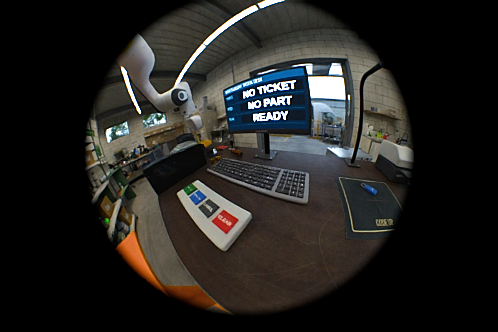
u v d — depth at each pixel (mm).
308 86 236
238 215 164
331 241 78
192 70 1944
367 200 100
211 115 2753
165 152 3574
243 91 388
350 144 1176
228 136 2898
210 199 211
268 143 496
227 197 252
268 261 84
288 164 390
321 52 731
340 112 4139
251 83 349
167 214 171
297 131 334
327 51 644
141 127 2811
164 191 266
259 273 65
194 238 125
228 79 2174
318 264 51
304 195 200
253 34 930
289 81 264
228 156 572
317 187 227
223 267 75
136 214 649
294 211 176
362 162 252
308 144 3173
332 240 79
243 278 57
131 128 2275
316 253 72
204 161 476
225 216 157
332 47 519
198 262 76
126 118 1873
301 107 286
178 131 4912
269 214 184
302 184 230
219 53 1511
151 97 203
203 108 2483
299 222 146
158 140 3865
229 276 59
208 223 144
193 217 154
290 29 654
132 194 971
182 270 255
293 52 1038
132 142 2437
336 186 202
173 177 311
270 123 387
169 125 4348
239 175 326
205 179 351
